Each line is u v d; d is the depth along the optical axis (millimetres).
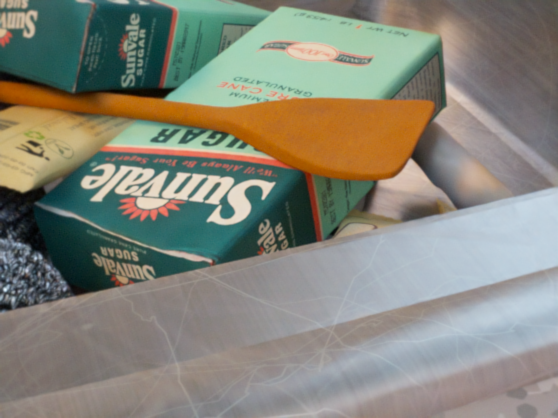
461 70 583
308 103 400
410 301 135
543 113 508
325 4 637
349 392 118
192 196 379
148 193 386
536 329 126
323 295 137
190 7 474
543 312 129
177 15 459
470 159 463
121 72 435
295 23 476
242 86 434
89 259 389
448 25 589
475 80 569
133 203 383
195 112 407
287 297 137
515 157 522
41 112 435
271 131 388
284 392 118
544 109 506
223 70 451
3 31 425
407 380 120
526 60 515
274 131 387
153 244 360
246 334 130
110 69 427
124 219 375
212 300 137
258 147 391
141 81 451
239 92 431
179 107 410
